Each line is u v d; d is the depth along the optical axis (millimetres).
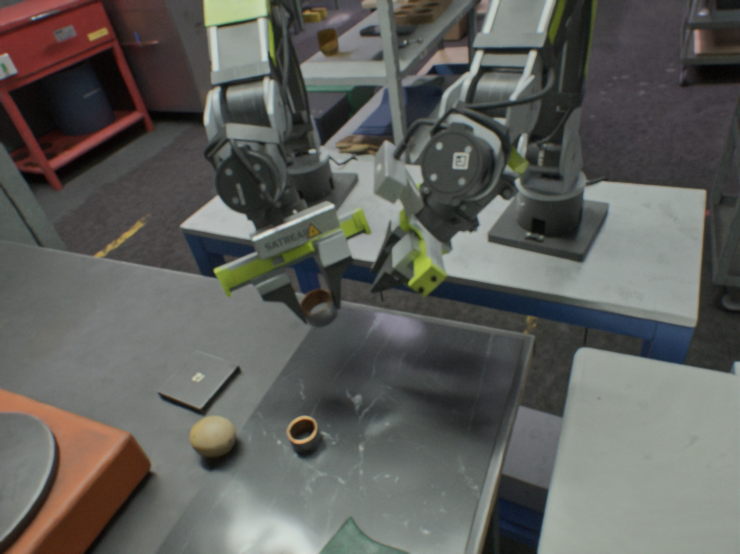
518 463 1159
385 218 925
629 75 3507
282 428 656
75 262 1044
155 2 3459
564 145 699
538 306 745
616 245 774
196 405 694
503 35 535
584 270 742
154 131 4060
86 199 3299
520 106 502
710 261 2027
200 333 822
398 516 548
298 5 5629
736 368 662
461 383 668
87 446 588
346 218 640
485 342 715
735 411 597
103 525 577
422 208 570
